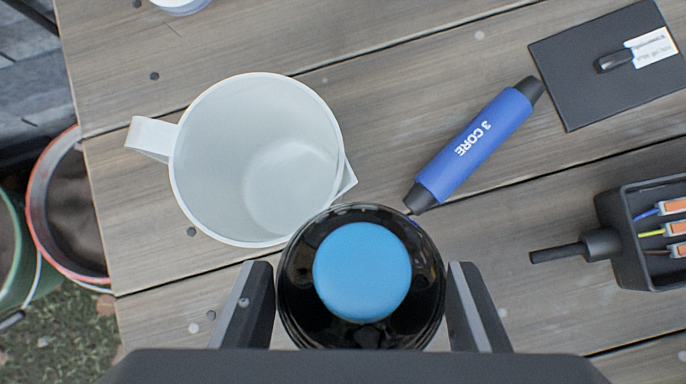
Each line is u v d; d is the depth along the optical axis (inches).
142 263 16.51
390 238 5.58
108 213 16.83
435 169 15.09
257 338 5.98
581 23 16.30
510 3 16.57
